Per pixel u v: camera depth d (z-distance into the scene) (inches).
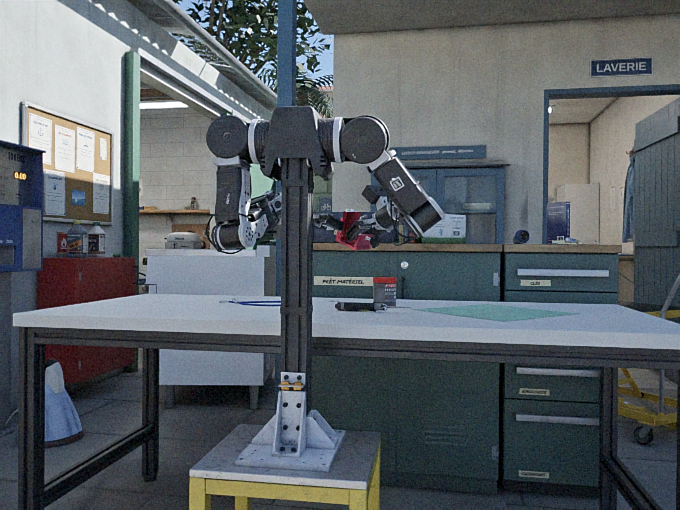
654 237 176.22
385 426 89.50
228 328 59.52
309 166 51.48
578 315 66.64
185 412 129.25
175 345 60.96
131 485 89.41
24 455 64.28
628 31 156.38
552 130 285.50
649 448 108.10
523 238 93.21
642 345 52.66
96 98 155.97
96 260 138.62
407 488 89.13
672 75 154.42
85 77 151.19
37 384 64.50
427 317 63.47
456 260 87.42
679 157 160.84
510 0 146.65
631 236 205.14
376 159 50.08
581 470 84.26
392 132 168.20
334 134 49.86
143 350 90.81
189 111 320.62
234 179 51.29
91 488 88.18
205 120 318.91
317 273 91.38
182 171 321.53
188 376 130.67
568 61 159.23
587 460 84.11
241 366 130.68
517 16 156.65
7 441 109.10
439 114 165.71
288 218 51.75
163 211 313.02
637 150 191.25
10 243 112.49
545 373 84.15
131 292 154.07
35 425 64.24
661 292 172.37
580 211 264.61
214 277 130.55
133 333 61.78
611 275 83.40
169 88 198.54
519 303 81.10
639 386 157.64
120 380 159.76
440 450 87.97
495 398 86.45
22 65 128.89
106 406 133.60
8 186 115.56
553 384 84.93
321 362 91.32
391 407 89.18
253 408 132.37
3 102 123.50
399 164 50.49
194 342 61.05
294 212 51.30
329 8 152.43
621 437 114.36
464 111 164.42
